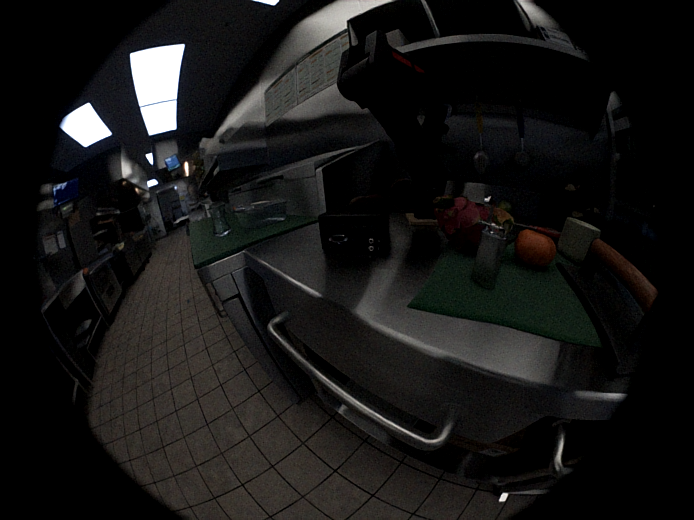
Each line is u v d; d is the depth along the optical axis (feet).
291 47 2.382
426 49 0.815
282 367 1.658
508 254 0.689
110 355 1.753
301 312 0.806
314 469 1.285
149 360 2.413
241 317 1.237
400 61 0.610
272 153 4.411
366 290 0.580
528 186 1.341
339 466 1.347
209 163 5.004
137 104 2.058
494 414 0.274
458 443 0.970
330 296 0.565
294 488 0.942
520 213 1.455
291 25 1.966
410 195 1.576
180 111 4.638
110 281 3.648
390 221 1.377
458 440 0.952
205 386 2.357
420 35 1.072
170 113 4.252
